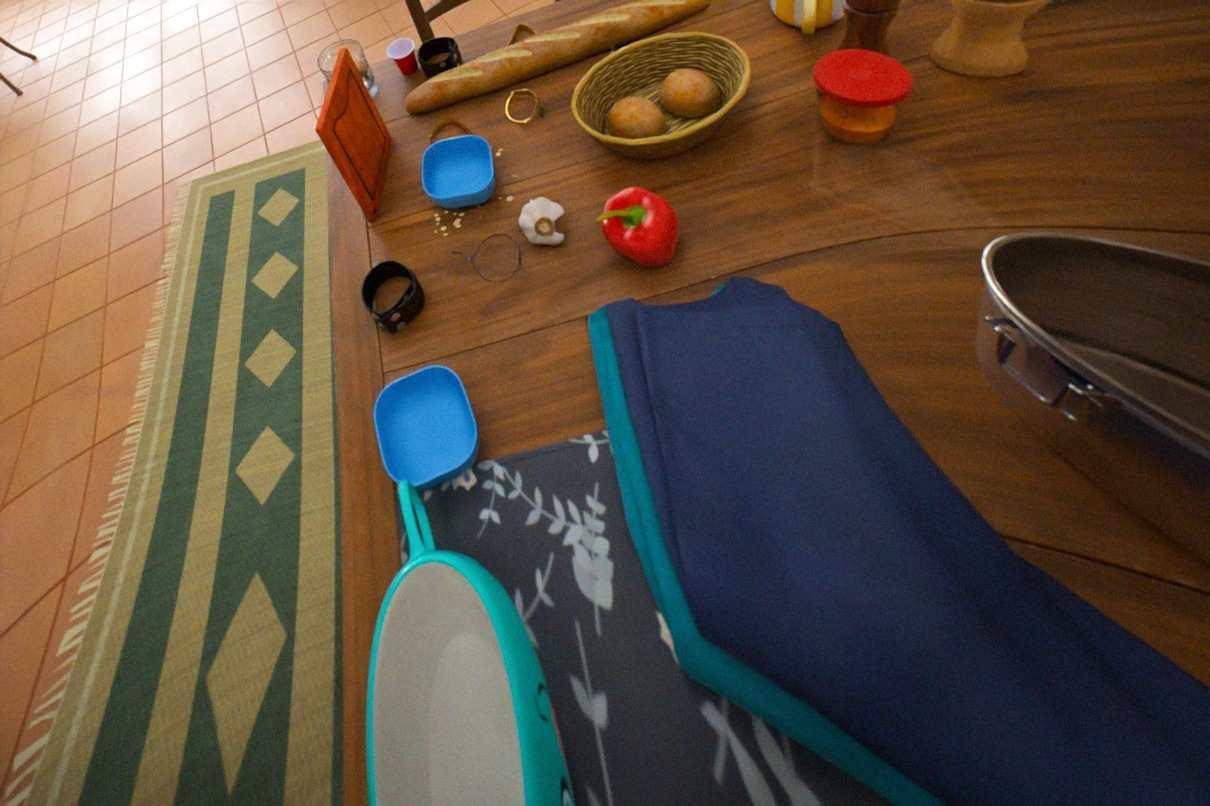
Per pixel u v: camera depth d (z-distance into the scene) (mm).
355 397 703
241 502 1335
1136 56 754
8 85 3100
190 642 1227
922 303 610
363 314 781
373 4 2691
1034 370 508
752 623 484
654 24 974
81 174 2444
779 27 911
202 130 2404
